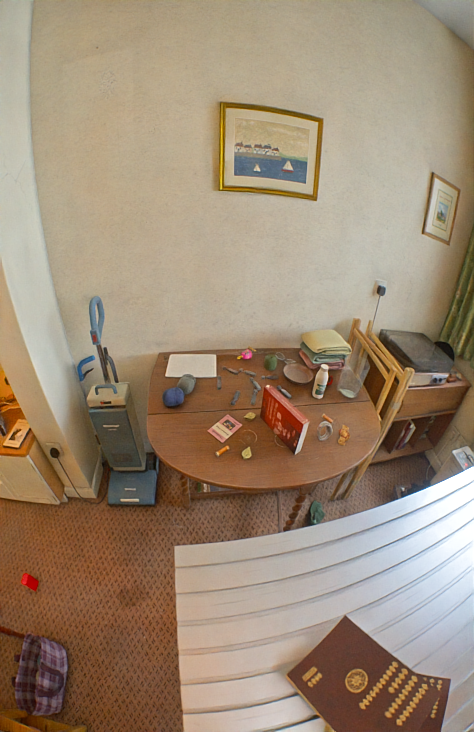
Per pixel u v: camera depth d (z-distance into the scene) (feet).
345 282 3.906
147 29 1.478
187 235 3.340
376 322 4.391
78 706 2.016
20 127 1.763
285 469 2.614
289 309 4.155
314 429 3.029
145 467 4.995
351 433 2.971
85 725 1.806
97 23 1.257
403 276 3.831
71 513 4.509
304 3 1.228
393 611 1.175
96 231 3.111
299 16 1.389
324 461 2.676
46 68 1.489
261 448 2.821
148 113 2.259
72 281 3.477
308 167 2.799
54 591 3.318
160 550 4.163
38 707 1.511
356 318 4.174
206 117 2.381
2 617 2.682
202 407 3.295
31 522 4.202
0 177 1.750
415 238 3.388
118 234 3.196
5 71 1.056
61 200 2.736
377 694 0.642
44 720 1.572
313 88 2.106
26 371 3.028
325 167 2.816
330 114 2.326
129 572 3.810
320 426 2.783
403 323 4.427
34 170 2.354
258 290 3.927
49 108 1.888
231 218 3.249
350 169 2.806
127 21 1.341
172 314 4.035
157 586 3.680
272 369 3.895
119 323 4.011
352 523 1.708
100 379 4.598
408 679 0.620
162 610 3.389
